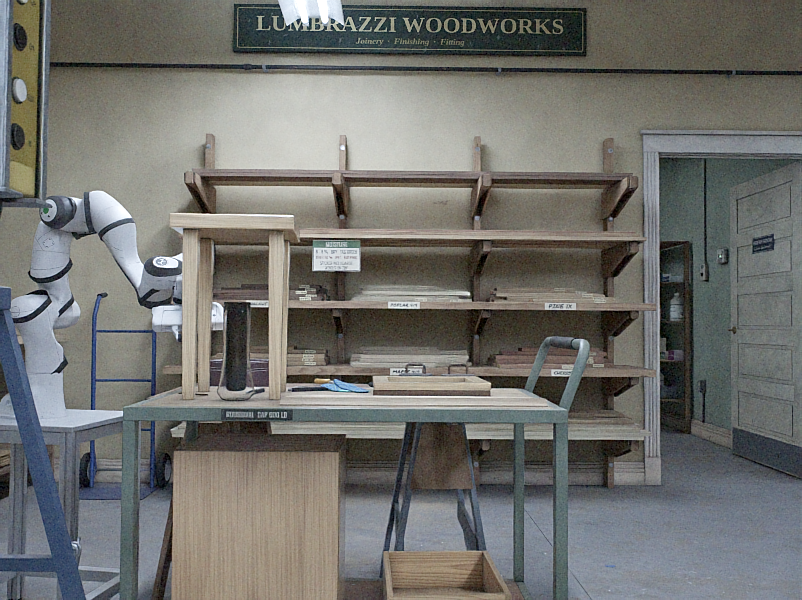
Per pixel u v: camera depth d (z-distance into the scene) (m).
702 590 2.746
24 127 0.648
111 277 4.578
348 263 4.044
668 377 7.332
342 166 4.498
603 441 4.510
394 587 2.108
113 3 4.632
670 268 7.304
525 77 4.647
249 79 4.627
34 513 3.769
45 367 2.332
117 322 4.570
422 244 4.328
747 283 5.457
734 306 5.659
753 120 4.655
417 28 4.625
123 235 2.258
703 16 4.673
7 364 1.598
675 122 4.649
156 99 4.616
